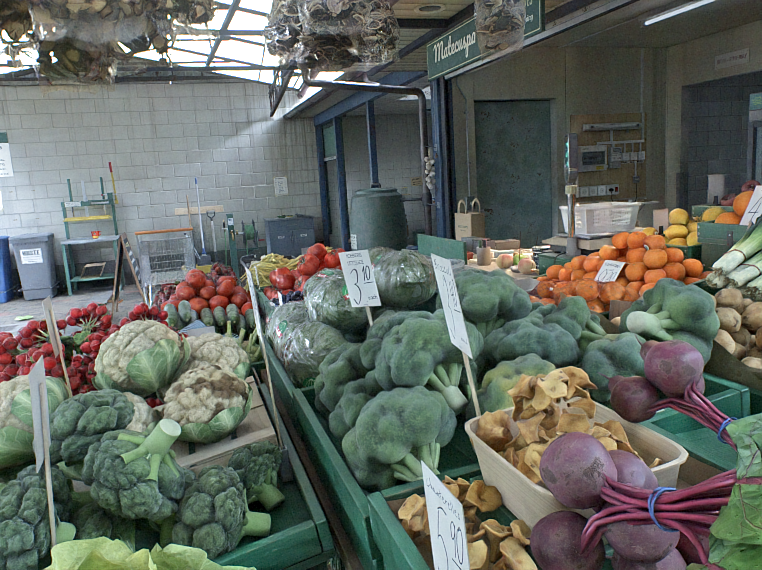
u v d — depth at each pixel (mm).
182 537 882
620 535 460
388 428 850
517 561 602
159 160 9439
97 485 864
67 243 8655
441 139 5506
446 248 3513
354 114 10112
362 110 9612
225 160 9735
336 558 1672
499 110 5757
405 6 3415
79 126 9036
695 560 486
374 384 1053
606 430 700
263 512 1052
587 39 5475
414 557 639
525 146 5892
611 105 6002
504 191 5889
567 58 5784
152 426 1128
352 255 1365
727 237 1888
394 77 6270
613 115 6004
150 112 9304
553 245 2656
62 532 856
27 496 807
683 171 6132
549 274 2206
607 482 475
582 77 5861
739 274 1448
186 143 9523
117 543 673
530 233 6040
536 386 680
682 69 5952
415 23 3677
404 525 735
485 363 1147
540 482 743
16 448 1088
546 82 5750
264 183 9971
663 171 6301
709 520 358
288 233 9720
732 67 5426
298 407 1249
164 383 1213
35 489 816
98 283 9409
